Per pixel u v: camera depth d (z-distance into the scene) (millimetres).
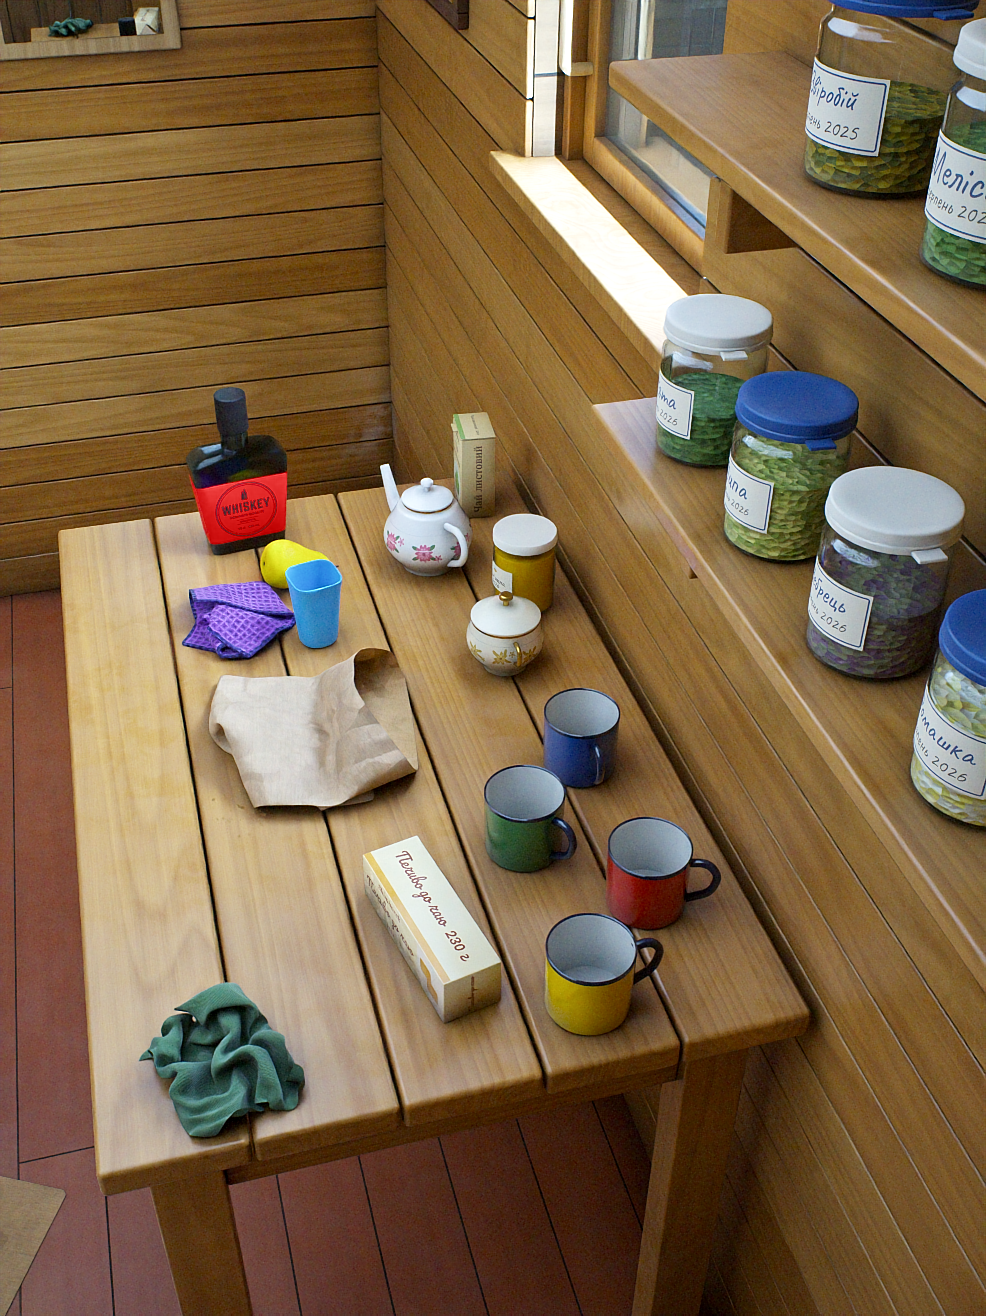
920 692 959
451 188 2302
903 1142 1242
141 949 1420
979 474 968
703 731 1568
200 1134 1241
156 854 1526
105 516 3134
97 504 3111
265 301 2942
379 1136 1393
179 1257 1398
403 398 3006
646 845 1486
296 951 1420
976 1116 1109
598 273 1572
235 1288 1458
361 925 1448
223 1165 1254
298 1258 1935
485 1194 2015
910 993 1186
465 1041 1334
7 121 2601
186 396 3018
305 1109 1273
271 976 1394
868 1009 1270
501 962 1412
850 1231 1386
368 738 1576
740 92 1043
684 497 1161
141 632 1845
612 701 1615
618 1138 2089
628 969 1302
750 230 1071
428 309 2621
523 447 2120
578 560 1934
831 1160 1405
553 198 1761
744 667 1425
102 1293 1892
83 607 1889
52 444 3001
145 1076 1300
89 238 2767
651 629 1684
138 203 2753
